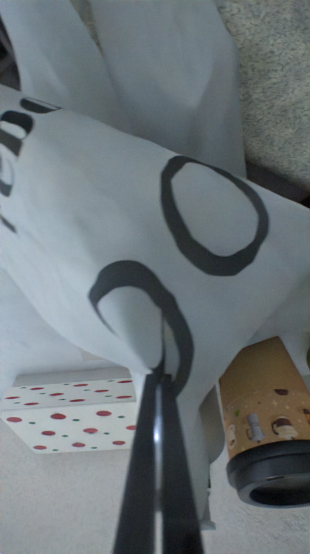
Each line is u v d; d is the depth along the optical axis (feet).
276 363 0.727
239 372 0.735
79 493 1.501
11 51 0.559
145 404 0.265
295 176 0.623
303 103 0.531
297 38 0.467
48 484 1.619
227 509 1.175
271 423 0.606
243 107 0.552
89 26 0.496
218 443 0.838
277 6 0.441
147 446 0.192
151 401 0.272
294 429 0.586
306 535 1.020
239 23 0.452
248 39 0.464
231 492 1.211
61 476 1.619
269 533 1.067
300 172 0.615
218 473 1.283
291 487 0.651
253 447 0.582
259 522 1.102
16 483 1.719
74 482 1.558
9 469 1.818
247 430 0.625
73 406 1.097
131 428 1.204
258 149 0.611
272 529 1.071
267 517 1.102
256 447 0.578
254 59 0.484
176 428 0.218
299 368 1.230
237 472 0.606
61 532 1.399
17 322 1.060
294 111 0.543
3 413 1.129
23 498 1.625
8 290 0.964
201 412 0.869
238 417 0.663
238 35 0.462
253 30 0.456
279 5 0.441
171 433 0.210
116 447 1.320
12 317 1.044
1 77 0.578
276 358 0.741
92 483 1.509
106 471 1.523
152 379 0.341
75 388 1.158
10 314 1.034
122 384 1.142
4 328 1.080
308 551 0.990
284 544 1.028
